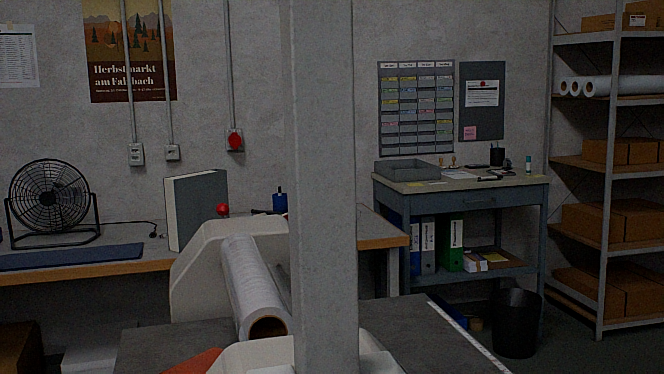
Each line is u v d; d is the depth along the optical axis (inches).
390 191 125.89
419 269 126.54
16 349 109.14
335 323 24.29
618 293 132.65
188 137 125.84
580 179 150.53
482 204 122.33
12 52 115.09
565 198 149.53
